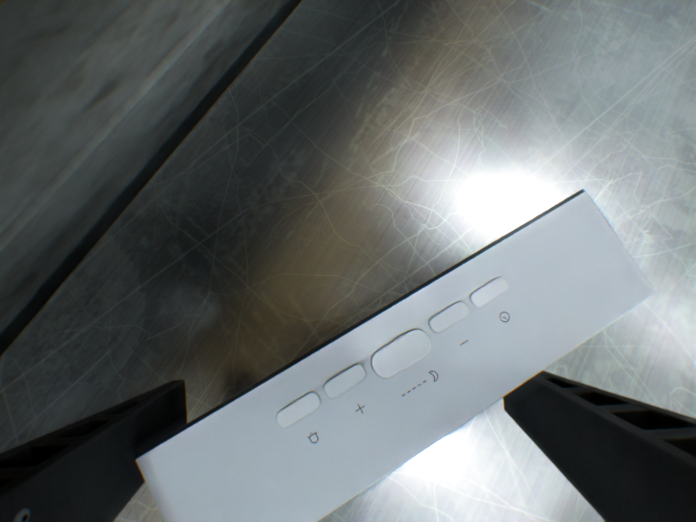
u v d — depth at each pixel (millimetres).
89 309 146
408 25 186
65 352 141
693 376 141
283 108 172
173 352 142
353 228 156
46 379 139
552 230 96
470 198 160
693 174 165
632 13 190
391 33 184
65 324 144
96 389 138
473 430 135
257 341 143
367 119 171
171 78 186
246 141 167
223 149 166
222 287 149
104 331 144
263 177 162
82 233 188
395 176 163
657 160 167
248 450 82
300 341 143
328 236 155
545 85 177
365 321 89
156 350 142
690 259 154
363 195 160
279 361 141
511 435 135
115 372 140
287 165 164
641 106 174
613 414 70
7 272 163
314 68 178
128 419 82
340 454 83
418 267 152
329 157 165
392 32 185
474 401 87
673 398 139
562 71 179
